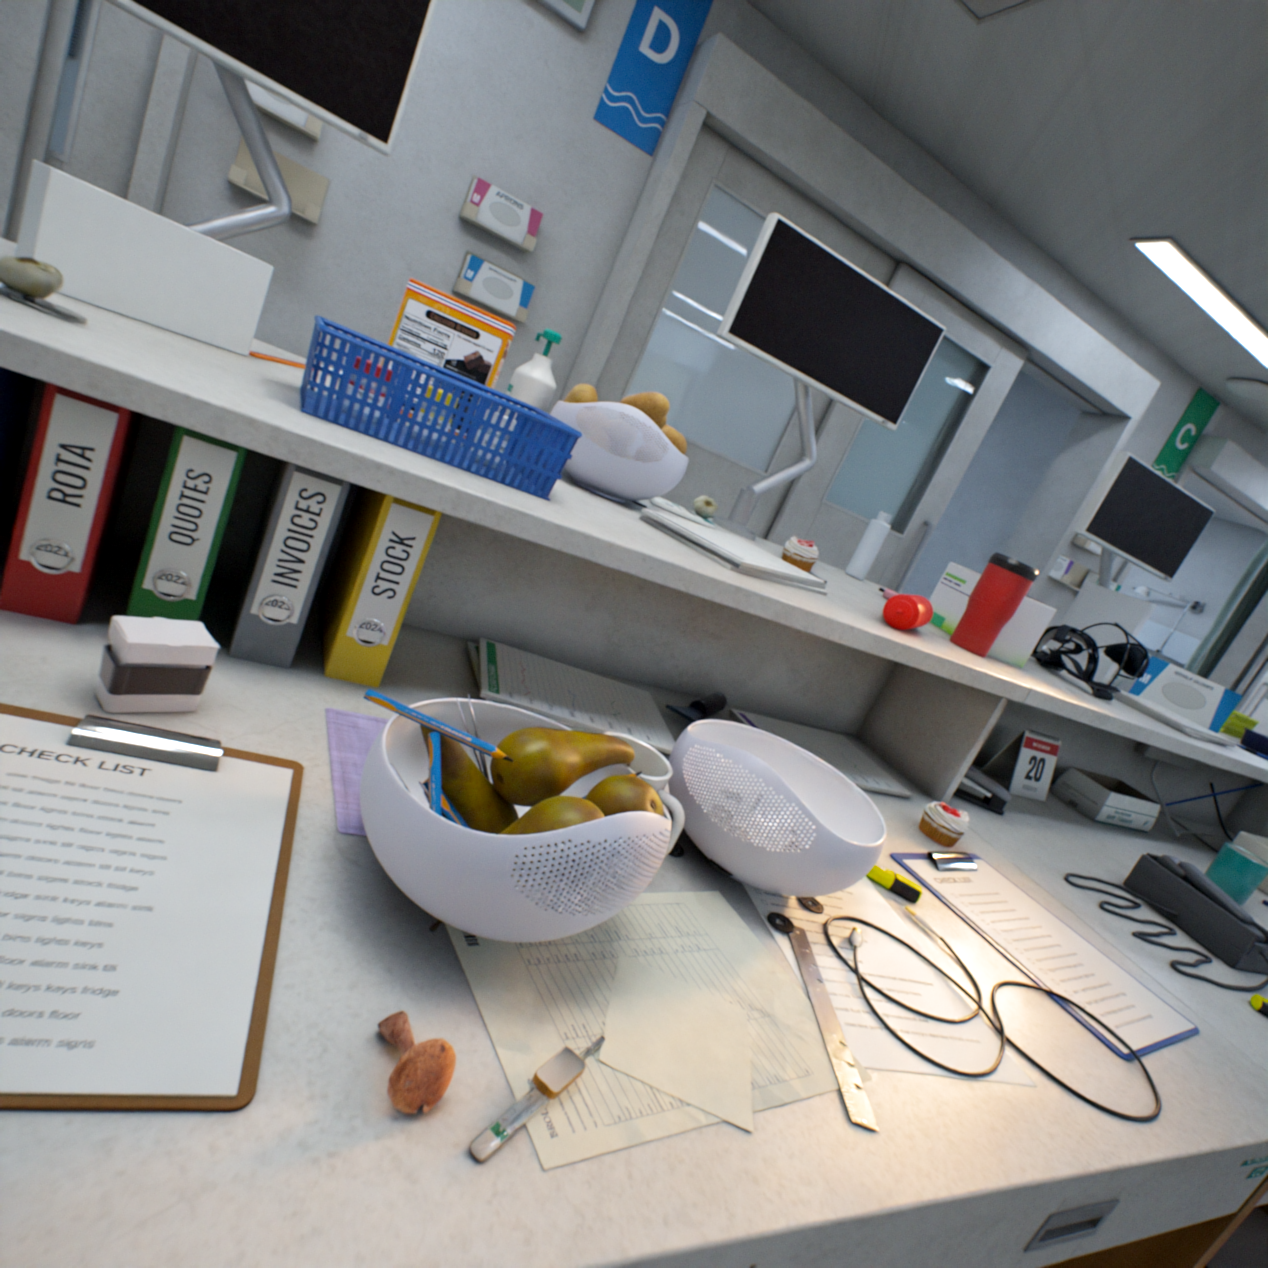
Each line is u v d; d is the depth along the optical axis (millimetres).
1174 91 2142
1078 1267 964
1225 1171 769
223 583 929
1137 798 1787
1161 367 4006
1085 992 856
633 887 520
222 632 813
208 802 554
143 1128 346
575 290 2749
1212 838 2015
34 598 686
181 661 622
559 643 1163
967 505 5476
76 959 402
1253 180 2365
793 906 775
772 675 1351
